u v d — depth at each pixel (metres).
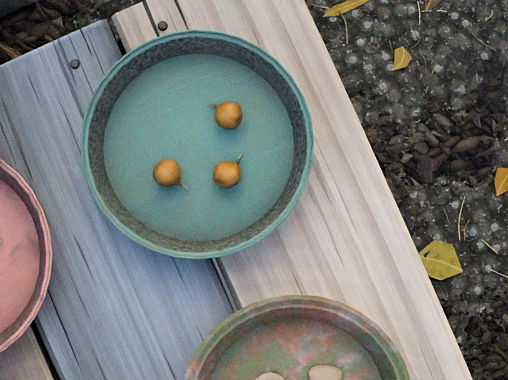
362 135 0.622
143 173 0.613
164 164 0.598
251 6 0.625
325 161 0.620
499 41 1.434
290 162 0.613
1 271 0.608
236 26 0.624
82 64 0.622
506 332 1.400
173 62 0.618
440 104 1.427
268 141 0.614
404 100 1.427
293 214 0.618
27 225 0.610
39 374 0.606
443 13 1.437
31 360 0.606
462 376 0.609
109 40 0.623
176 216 0.611
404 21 1.436
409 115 1.425
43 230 0.594
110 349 0.608
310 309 0.590
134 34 0.623
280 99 0.617
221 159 0.614
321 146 0.620
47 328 0.609
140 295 0.610
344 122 0.621
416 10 1.438
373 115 1.425
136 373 0.606
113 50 0.622
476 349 1.398
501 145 1.422
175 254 0.592
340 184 0.619
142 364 0.607
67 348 0.608
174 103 0.616
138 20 0.624
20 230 0.610
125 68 0.605
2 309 0.606
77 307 0.610
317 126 0.621
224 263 0.616
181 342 0.608
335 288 0.614
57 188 0.616
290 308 0.589
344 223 0.617
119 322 0.609
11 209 0.611
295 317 0.602
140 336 0.608
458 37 1.434
